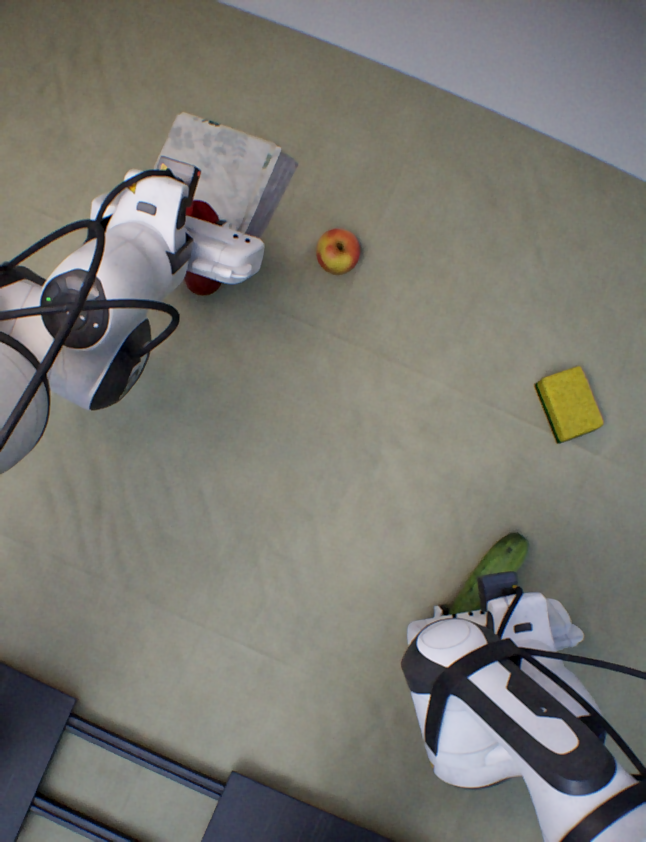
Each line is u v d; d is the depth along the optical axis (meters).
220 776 1.038
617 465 1.089
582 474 1.087
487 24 0.995
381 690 1.052
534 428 1.094
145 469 1.085
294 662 1.056
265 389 1.098
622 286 1.120
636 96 0.993
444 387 1.100
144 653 1.056
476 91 1.128
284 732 1.045
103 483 1.082
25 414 0.575
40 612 1.061
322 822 1.006
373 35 1.109
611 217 1.133
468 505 1.081
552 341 1.109
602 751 0.622
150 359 1.103
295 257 1.121
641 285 1.121
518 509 1.081
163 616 1.062
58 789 1.034
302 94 1.152
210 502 1.080
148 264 0.753
